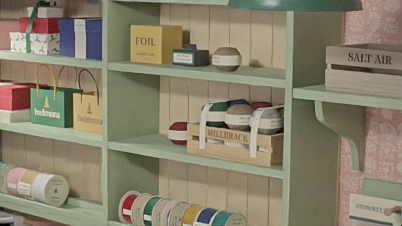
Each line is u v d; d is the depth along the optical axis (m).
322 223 2.768
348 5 2.117
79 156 3.459
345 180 2.808
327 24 2.690
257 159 2.699
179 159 2.857
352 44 2.600
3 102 3.381
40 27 3.270
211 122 2.820
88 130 3.185
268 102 2.864
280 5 2.077
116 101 3.045
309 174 2.692
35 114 3.335
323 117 2.579
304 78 2.629
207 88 3.070
